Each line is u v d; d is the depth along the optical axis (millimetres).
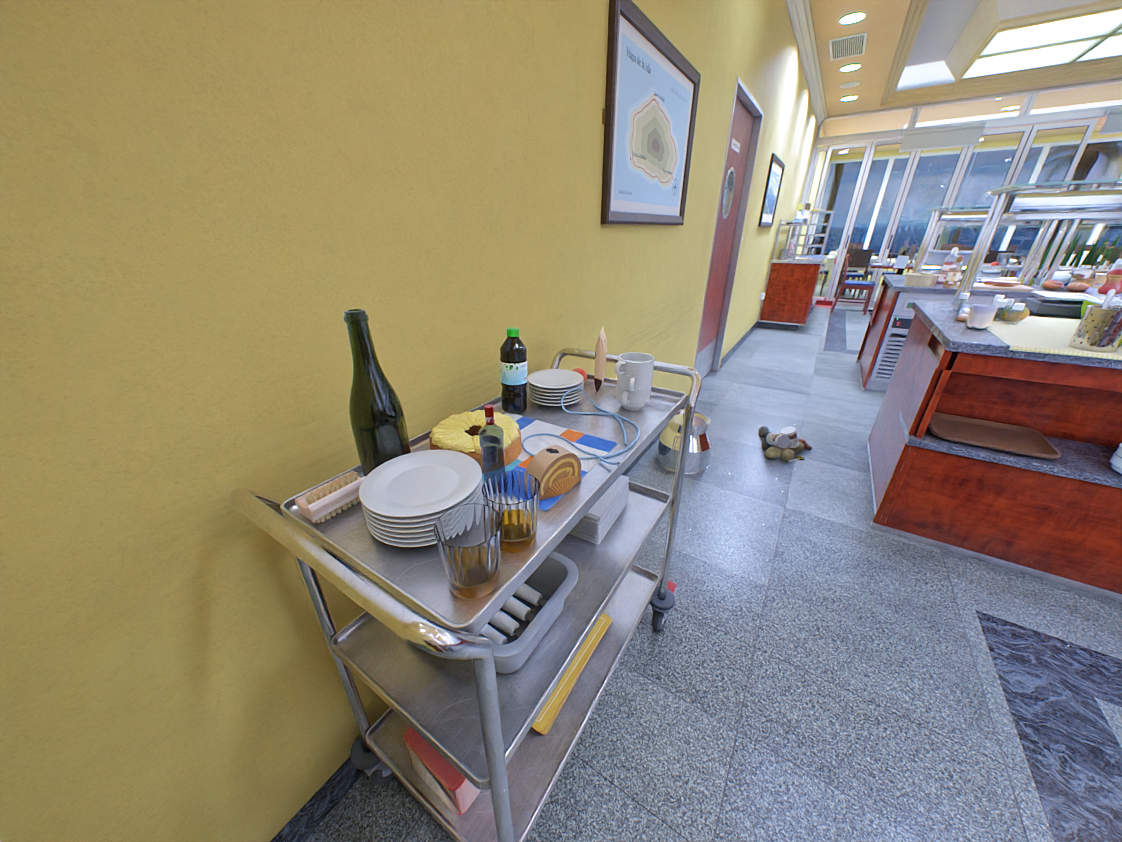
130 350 512
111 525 535
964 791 997
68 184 442
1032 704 1176
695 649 1341
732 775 1031
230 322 593
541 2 957
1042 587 1556
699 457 2251
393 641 783
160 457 561
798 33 3450
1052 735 1104
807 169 6619
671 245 2075
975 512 1633
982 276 3238
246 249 589
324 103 629
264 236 604
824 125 6964
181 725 661
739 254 3576
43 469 474
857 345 4782
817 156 6681
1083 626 1403
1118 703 1176
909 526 1780
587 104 1200
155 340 530
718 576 1622
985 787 1003
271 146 586
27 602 488
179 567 609
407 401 895
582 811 970
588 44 1140
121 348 505
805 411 3075
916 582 1584
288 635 784
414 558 546
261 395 649
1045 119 5279
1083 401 1558
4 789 508
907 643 1353
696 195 2226
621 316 1755
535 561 529
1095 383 1330
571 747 880
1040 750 1073
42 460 472
